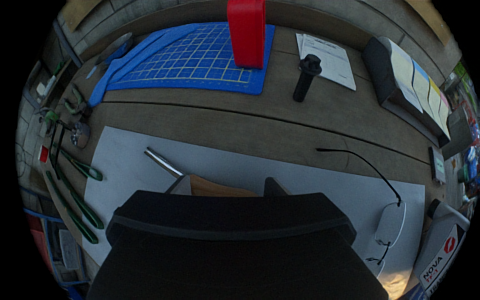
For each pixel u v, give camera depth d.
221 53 0.227
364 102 0.200
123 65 0.227
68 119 0.200
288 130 0.177
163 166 0.150
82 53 0.288
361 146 0.171
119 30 0.264
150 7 0.234
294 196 0.066
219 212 0.052
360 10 0.170
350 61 0.242
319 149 0.162
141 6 0.219
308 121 0.182
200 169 0.159
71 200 0.128
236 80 0.201
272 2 0.224
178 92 0.200
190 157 0.163
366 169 0.159
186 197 0.059
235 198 0.063
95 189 0.142
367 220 0.134
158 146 0.168
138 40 0.296
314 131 0.177
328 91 0.202
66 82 0.490
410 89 0.147
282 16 0.255
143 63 0.233
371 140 0.174
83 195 0.136
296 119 0.183
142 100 0.198
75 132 0.155
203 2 0.235
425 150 0.169
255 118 0.182
